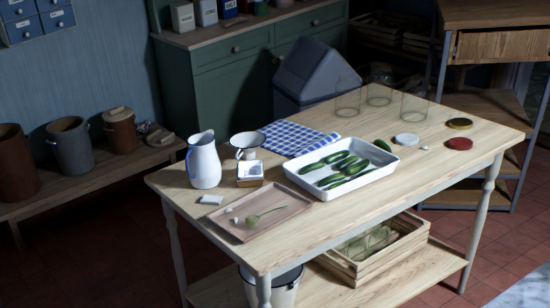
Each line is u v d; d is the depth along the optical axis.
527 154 2.529
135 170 3.264
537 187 2.889
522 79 3.224
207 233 1.709
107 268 2.916
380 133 2.014
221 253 2.865
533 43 2.222
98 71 3.248
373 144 1.944
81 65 3.177
